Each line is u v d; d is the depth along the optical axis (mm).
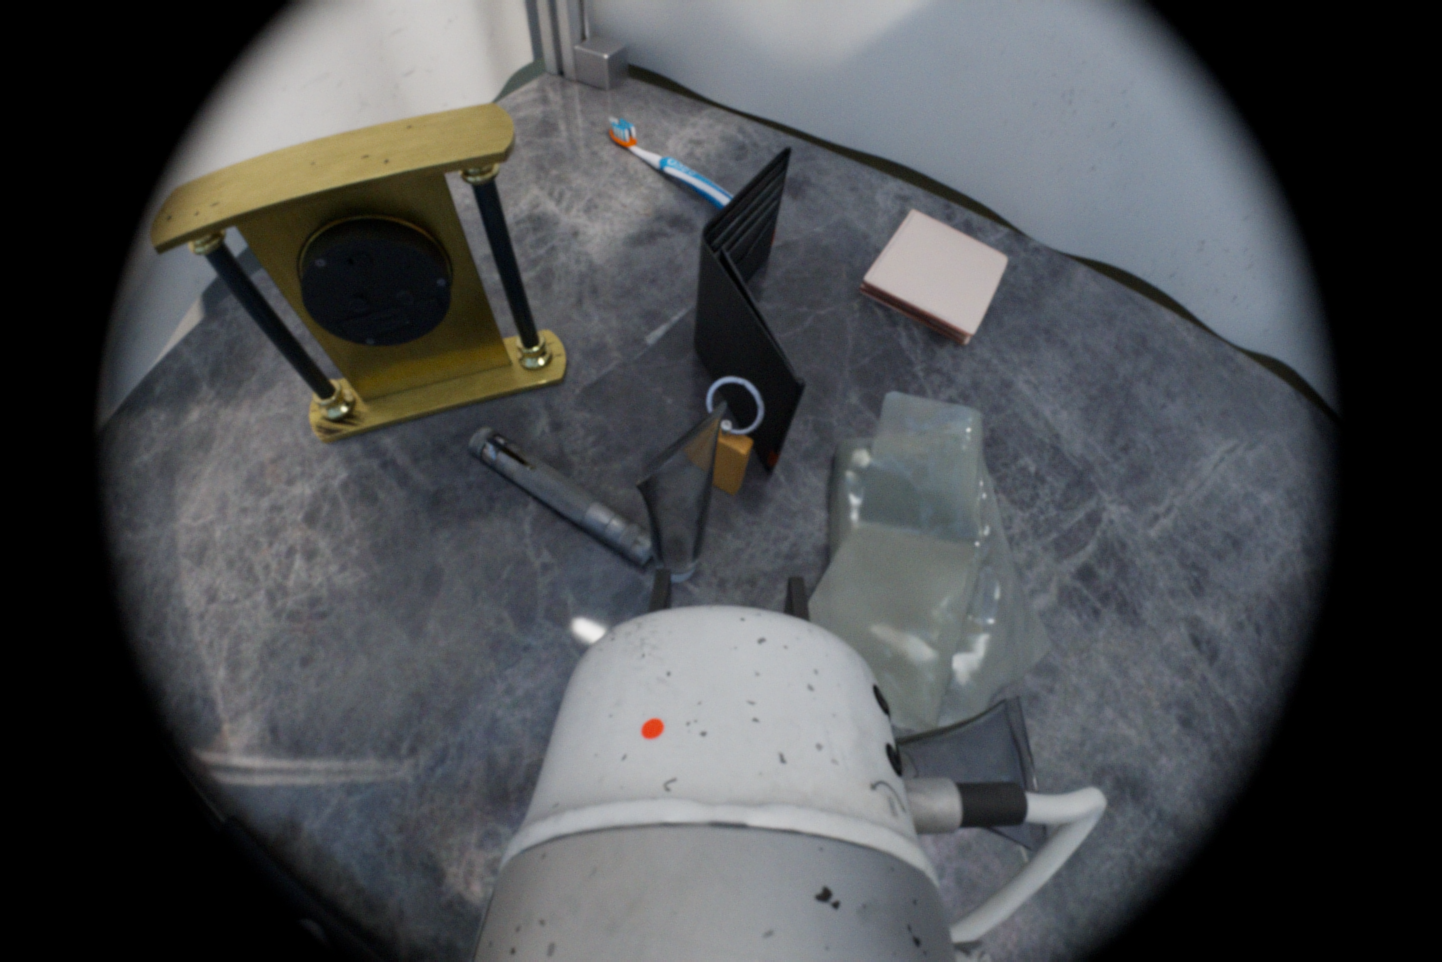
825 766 90
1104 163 383
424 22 401
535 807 91
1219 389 396
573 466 315
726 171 464
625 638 117
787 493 318
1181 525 331
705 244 285
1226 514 338
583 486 309
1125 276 491
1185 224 398
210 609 254
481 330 306
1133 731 266
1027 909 222
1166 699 275
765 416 295
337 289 231
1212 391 394
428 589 274
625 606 279
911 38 405
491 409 328
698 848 65
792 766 88
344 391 313
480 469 309
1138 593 305
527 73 648
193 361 327
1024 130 410
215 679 238
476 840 222
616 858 65
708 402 268
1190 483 348
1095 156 383
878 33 410
